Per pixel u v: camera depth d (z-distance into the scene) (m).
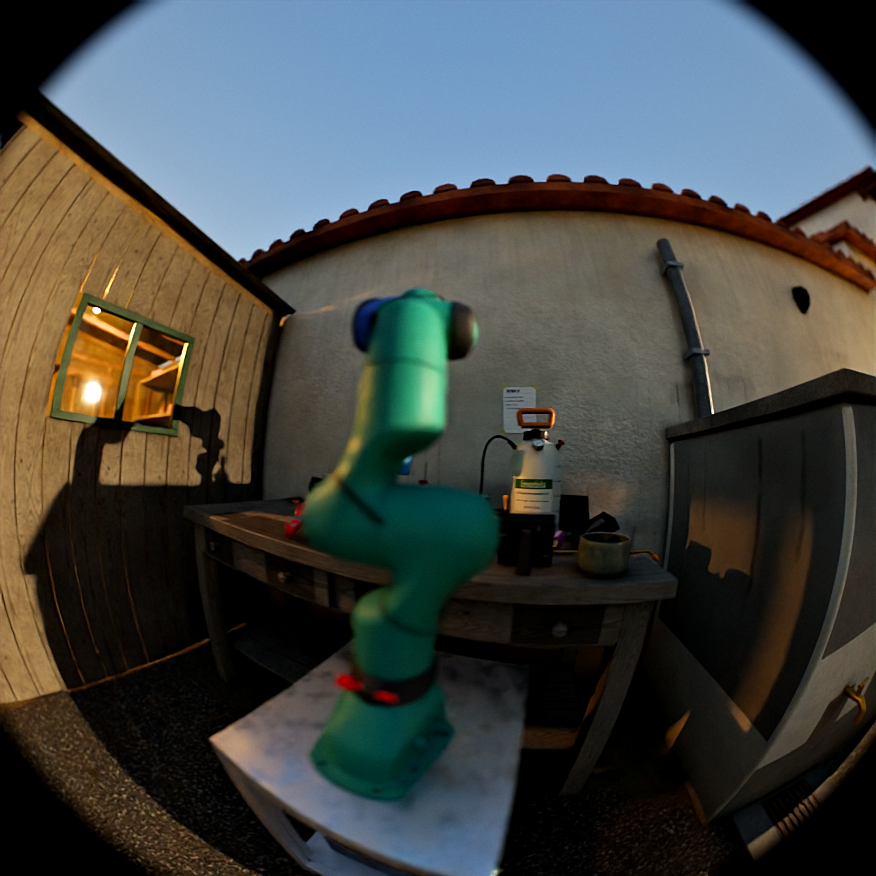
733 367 0.929
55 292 0.318
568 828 0.230
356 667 0.275
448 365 1.323
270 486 1.537
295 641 0.978
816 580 0.195
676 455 0.927
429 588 0.269
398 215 1.421
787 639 0.213
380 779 0.167
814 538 0.231
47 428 0.374
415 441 0.316
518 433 1.200
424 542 0.269
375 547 0.282
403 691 0.251
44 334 0.317
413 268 1.455
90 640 0.365
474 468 1.232
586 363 1.152
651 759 0.385
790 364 0.793
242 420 1.403
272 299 1.466
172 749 0.278
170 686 0.549
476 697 0.351
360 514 0.291
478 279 1.341
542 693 0.732
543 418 1.179
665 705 0.555
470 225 1.401
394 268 1.491
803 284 0.731
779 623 0.257
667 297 1.062
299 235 1.589
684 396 1.005
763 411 0.429
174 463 0.973
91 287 0.470
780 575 0.307
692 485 0.794
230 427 1.319
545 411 0.904
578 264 1.208
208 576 0.807
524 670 0.418
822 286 0.650
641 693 0.748
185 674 0.663
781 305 0.815
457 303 0.432
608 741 0.544
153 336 1.684
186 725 0.412
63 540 0.394
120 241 0.528
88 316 1.097
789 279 0.780
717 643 0.451
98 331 1.362
